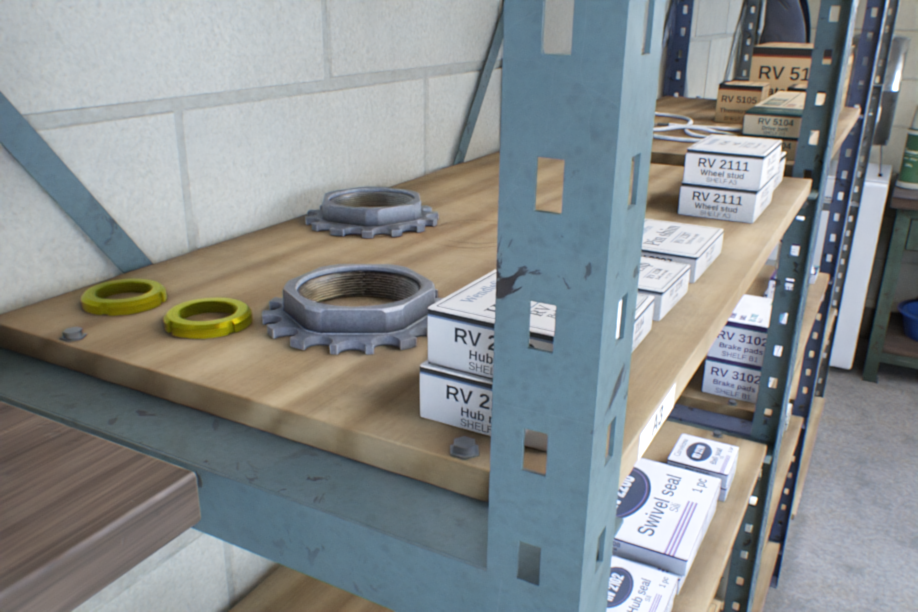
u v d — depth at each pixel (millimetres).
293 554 389
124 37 612
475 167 1060
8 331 528
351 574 373
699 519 905
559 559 310
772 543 2165
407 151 993
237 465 406
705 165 809
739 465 1096
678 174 1034
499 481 312
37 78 557
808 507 2566
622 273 281
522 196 270
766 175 814
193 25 667
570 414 287
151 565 740
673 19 1912
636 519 903
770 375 1162
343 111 865
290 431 428
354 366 476
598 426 289
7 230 558
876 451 2897
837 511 2548
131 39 617
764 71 1611
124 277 622
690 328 539
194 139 690
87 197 600
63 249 599
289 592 849
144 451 422
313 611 823
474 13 1079
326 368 472
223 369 469
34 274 582
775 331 1139
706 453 1047
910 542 2404
